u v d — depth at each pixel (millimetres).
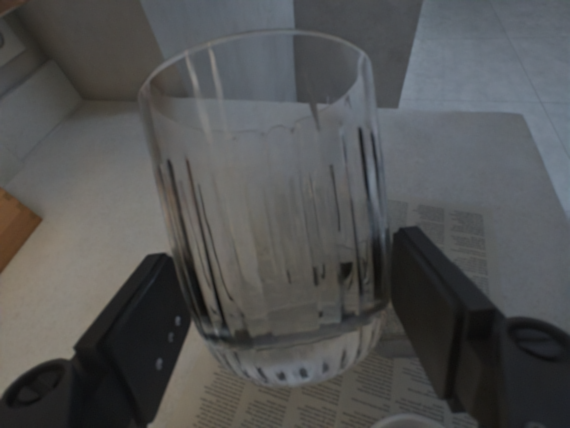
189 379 299
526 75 2071
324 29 1541
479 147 449
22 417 51
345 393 278
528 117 1814
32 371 60
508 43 2347
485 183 407
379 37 1520
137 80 591
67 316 354
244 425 271
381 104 1815
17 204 414
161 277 88
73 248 414
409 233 87
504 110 1875
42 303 367
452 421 257
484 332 60
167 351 87
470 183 410
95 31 525
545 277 323
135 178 487
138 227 424
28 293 378
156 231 417
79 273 388
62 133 589
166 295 90
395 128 495
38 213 462
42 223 448
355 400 274
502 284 323
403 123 500
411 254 80
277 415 273
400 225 381
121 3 477
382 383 280
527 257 338
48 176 513
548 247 343
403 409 266
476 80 2096
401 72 1638
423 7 2906
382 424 185
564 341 53
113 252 403
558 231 354
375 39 1531
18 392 58
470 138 462
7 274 399
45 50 578
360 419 265
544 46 2267
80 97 653
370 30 1502
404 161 448
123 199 461
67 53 573
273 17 1160
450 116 498
